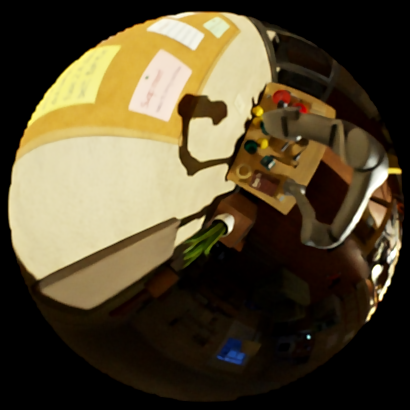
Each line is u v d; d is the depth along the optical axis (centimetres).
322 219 84.4
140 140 17.1
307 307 91.3
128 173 19.5
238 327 139.1
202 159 40.4
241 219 69.9
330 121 5.3
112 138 11.8
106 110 6.9
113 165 15.3
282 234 125.6
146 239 32.7
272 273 132.4
